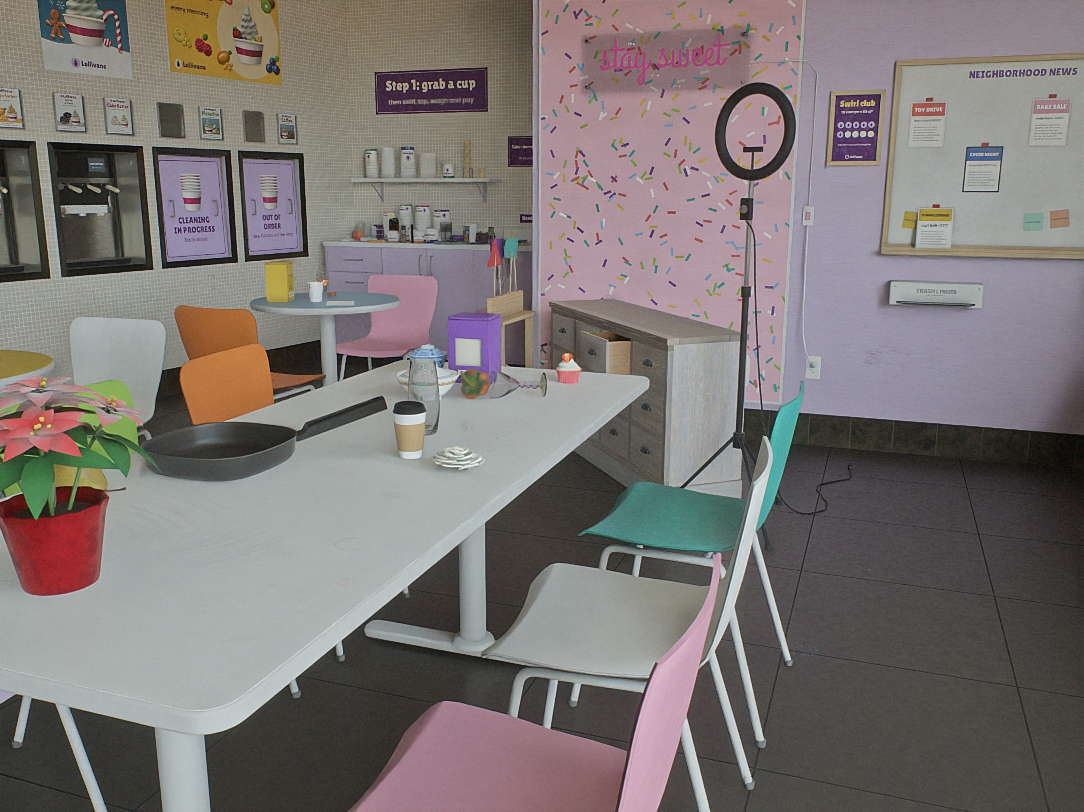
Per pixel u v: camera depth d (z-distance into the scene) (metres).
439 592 3.048
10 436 1.135
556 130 4.908
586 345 4.176
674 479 3.818
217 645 1.105
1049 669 2.568
